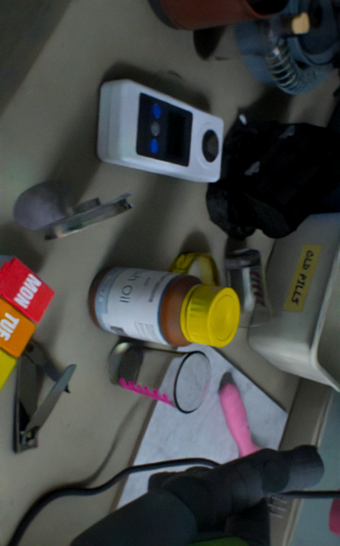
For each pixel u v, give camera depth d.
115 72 0.436
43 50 0.382
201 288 0.397
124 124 0.411
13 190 0.371
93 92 0.420
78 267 0.427
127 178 0.461
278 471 0.212
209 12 0.439
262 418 0.703
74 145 0.410
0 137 0.360
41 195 0.390
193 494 0.192
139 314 0.407
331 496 0.420
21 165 0.374
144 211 0.483
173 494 0.190
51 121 0.391
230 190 0.569
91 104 0.420
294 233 0.676
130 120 0.416
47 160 0.392
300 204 0.527
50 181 0.395
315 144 0.542
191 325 0.389
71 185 0.412
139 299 0.407
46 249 0.400
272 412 0.725
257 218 0.561
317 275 0.634
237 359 0.648
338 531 0.611
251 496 0.204
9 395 0.387
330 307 0.748
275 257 0.677
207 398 0.589
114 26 0.430
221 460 0.629
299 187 0.522
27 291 0.358
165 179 0.502
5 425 0.387
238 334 0.643
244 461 0.210
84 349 0.442
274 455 0.215
